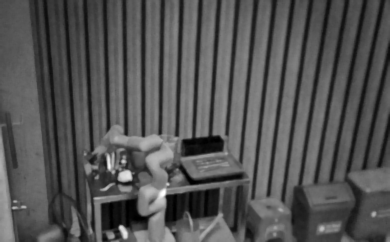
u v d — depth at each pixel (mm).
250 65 4332
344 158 4875
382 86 4584
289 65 4428
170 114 4449
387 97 4666
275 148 4707
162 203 3766
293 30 4300
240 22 4209
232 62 4299
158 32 4121
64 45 4063
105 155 4285
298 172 4869
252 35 4223
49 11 3967
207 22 4165
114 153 4286
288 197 5010
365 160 4893
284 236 4630
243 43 4272
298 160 4813
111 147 4339
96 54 4153
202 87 4405
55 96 4259
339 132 4725
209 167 4295
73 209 3265
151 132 4510
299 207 4740
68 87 4213
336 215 4625
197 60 4249
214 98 4415
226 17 4167
